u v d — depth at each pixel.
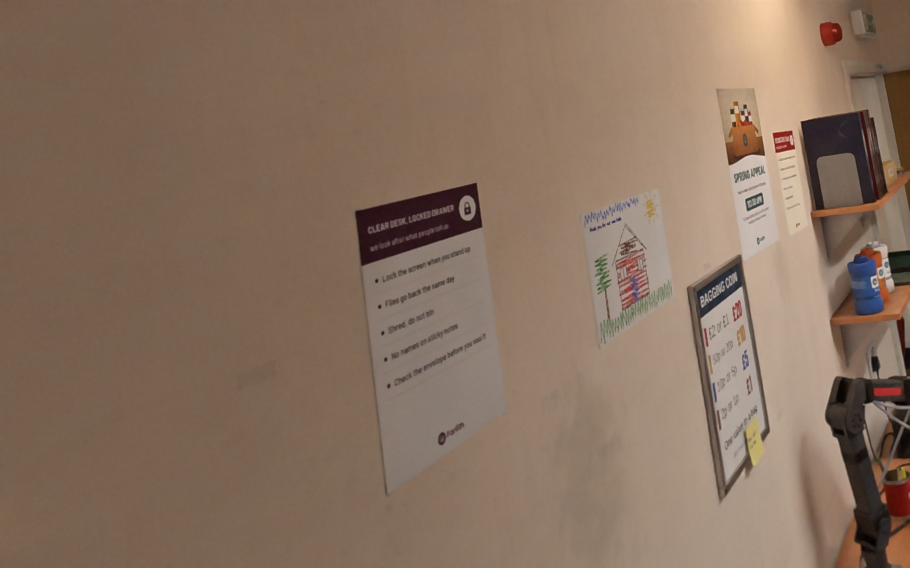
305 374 0.790
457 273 1.016
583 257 1.292
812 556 1.966
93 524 0.602
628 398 1.332
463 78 1.105
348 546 0.796
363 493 0.824
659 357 1.457
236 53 0.791
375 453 0.847
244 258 0.756
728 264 1.814
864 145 2.553
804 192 2.544
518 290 1.122
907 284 2.777
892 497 2.223
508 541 1.004
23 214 0.600
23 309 0.588
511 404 1.061
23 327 0.586
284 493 0.745
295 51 0.856
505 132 1.168
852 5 4.013
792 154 2.503
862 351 2.815
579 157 1.342
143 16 0.713
